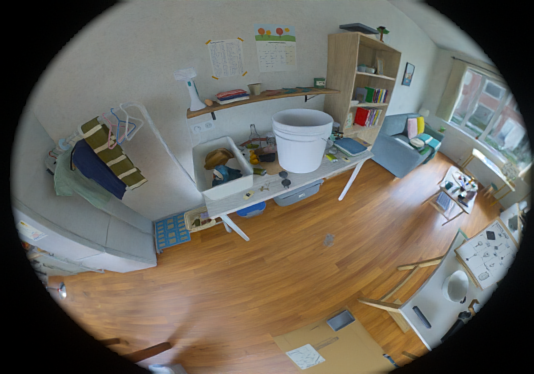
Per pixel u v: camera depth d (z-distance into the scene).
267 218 1.495
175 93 0.699
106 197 0.629
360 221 1.355
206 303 0.842
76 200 0.516
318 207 1.543
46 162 0.270
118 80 0.441
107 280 0.805
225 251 1.242
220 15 0.390
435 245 0.939
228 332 0.634
